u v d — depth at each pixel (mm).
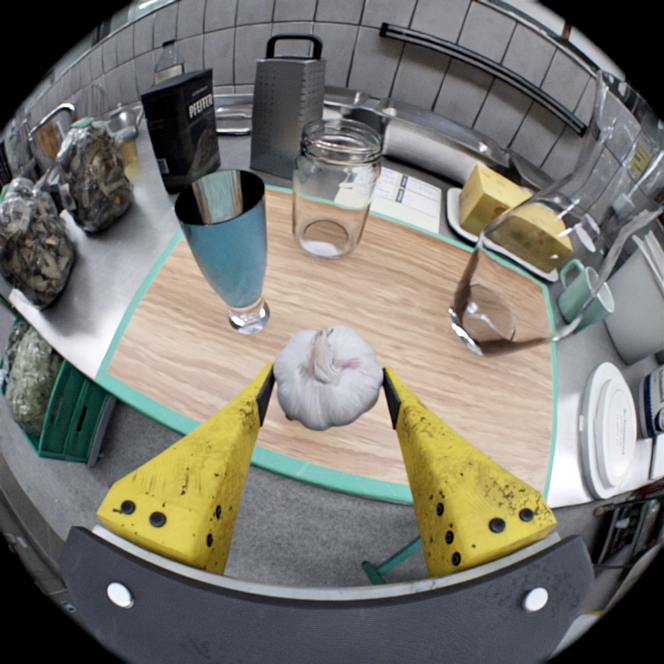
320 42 184
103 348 234
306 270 280
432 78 366
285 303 261
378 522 915
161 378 214
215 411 211
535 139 386
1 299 418
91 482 747
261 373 121
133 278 275
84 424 663
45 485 612
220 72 416
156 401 205
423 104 438
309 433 215
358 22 266
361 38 309
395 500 202
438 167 426
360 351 117
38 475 614
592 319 288
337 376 106
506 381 259
